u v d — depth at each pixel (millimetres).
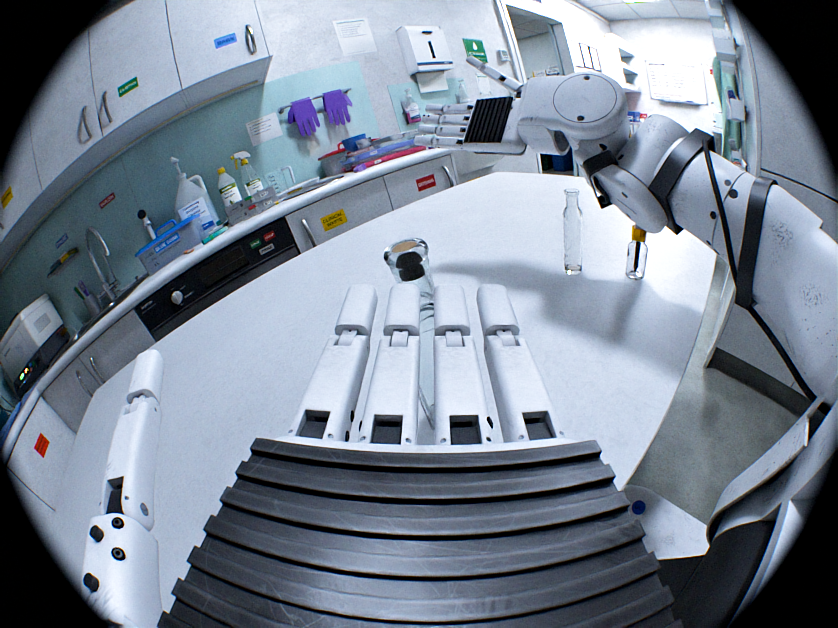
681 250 335
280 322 461
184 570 133
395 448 57
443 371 89
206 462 243
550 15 1628
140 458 52
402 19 1163
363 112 1331
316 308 466
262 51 707
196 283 750
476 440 69
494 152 338
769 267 87
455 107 356
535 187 752
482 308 122
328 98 1149
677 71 1835
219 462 241
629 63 2330
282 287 593
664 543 271
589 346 256
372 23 1101
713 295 1112
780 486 52
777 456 63
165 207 966
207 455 251
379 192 997
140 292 628
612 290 312
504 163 2003
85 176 590
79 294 739
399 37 1197
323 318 432
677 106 2184
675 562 115
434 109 373
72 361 504
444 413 75
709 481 509
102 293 828
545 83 219
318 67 1098
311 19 934
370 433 69
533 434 69
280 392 316
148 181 866
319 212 907
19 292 466
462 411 75
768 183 78
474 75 1572
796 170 238
